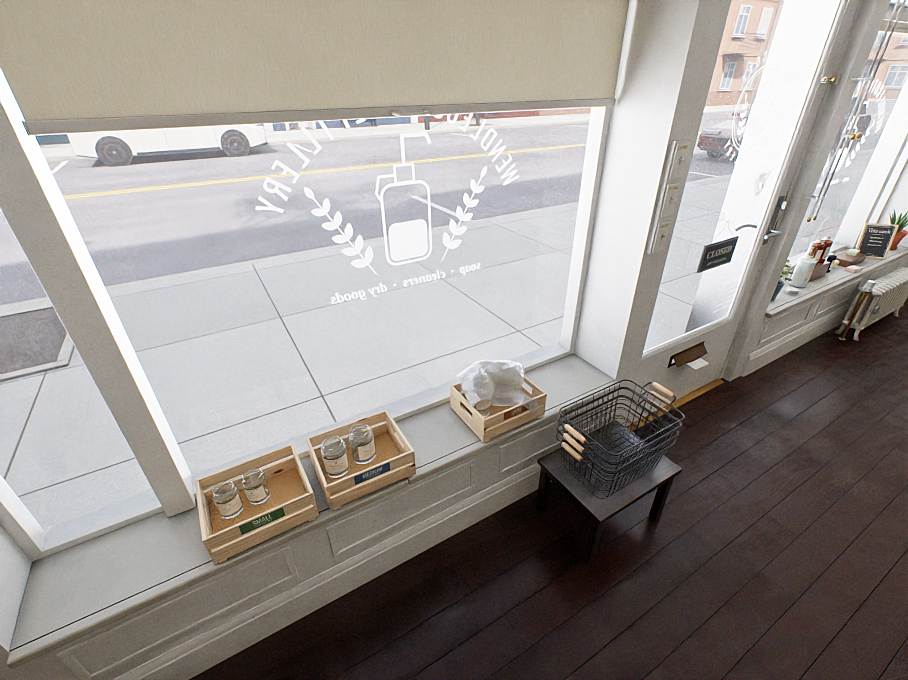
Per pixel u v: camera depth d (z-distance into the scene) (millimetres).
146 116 932
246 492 1356
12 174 855
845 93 1911
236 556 1247
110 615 1112
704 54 1369
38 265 935
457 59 1220
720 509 1895
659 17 1372
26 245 911
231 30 944
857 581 1619
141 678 1272
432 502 1658
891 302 3153
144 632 1227
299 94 1061
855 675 1365
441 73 1214
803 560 1691
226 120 1004
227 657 1421
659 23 1377
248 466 1417
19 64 810
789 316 2737
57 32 817
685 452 2187
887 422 2361
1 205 866
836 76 1870
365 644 1454
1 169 844
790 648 1431
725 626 1491
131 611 1135
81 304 1004
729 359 2656
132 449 1209
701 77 1407
